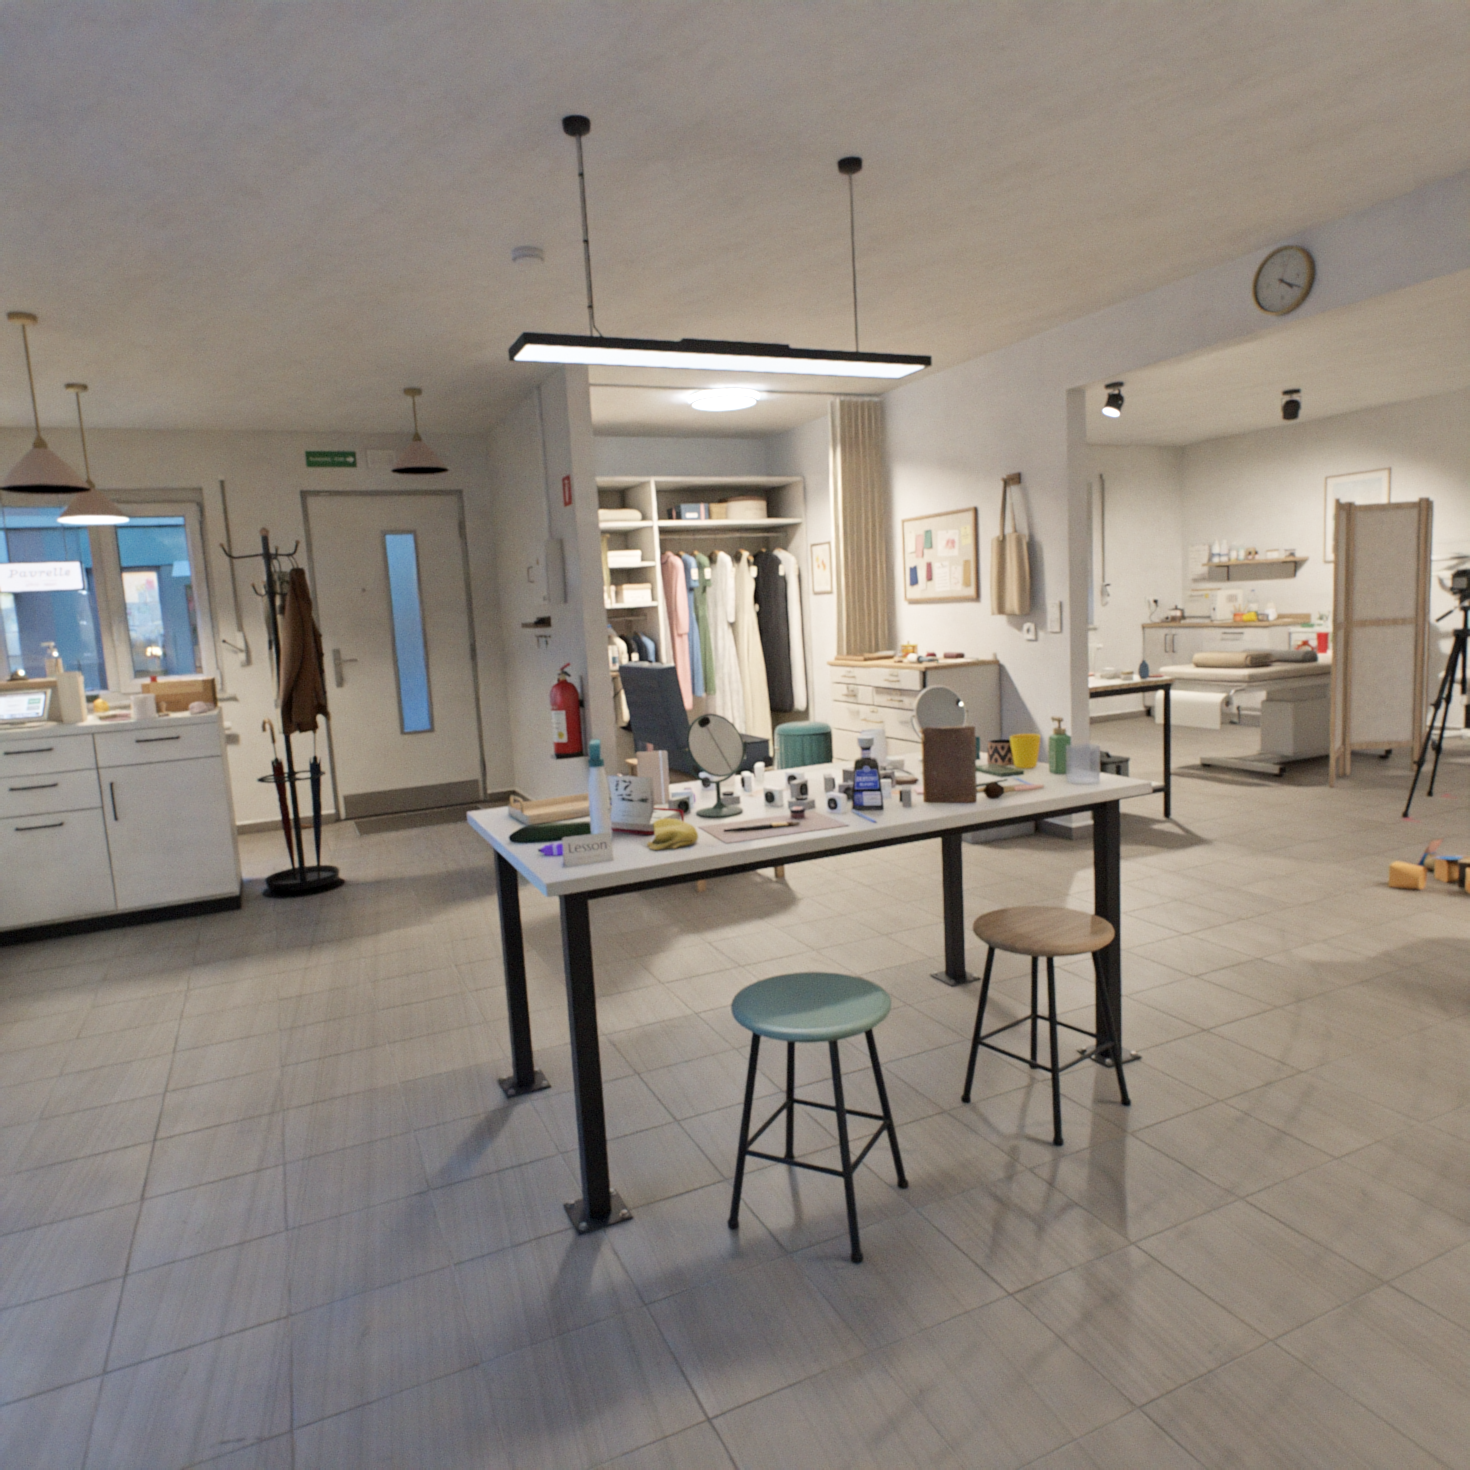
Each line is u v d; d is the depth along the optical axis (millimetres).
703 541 7535
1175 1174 2192
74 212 2919
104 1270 2070
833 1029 1941
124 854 4428
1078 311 4589
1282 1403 1572
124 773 4400
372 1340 1823
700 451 7480
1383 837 4827
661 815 2395
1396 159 3077
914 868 4750
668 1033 3066
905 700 5444
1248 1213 2044
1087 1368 1664
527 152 2703
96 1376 1775
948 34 2246
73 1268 2082
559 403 5176
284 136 2539
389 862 5460
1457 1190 2081
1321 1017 2922
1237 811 5531
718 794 2520
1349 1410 1552
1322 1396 1581
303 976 3750
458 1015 3298
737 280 3874
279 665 4884
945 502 5762
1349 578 6177
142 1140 2596
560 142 2656
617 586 6869
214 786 4551
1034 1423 1561
